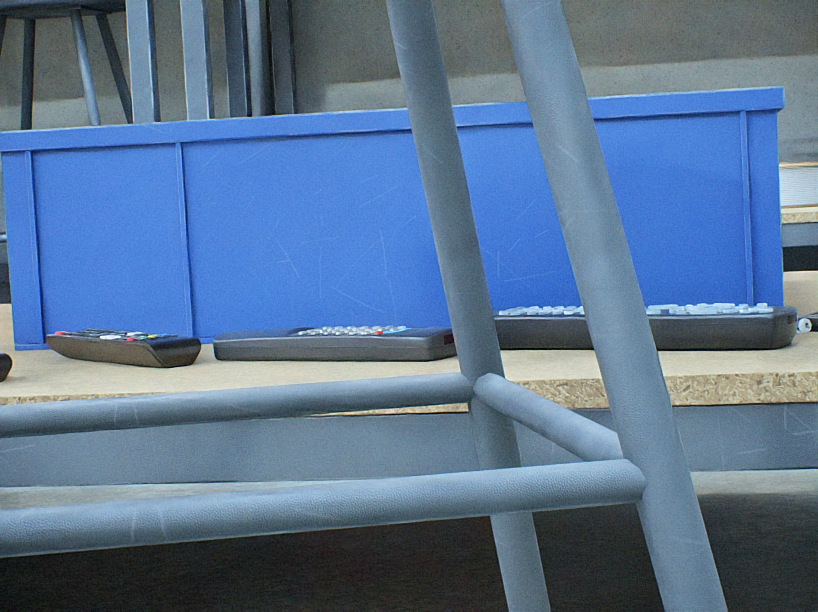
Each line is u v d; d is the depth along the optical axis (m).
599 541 1.610
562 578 1.480
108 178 1.457
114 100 4.113
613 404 0.674
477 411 0.960
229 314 1.450
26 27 3.687
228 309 1.450
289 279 1.439
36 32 4.131
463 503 0.657
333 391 0.946
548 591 1.440
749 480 1.854
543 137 0.679
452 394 0.956
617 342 0.669
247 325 1.448
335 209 1.428
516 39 0.681
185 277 1.448
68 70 4.126
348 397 0.946
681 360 1.182
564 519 1.712
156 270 1.457
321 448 1.155
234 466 1.165
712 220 1.380
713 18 3.875
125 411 0.928
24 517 0.634
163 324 1.460
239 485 1.983
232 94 4.003
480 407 0.959
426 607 1.410
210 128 1.433
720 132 1.373
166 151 1.447
